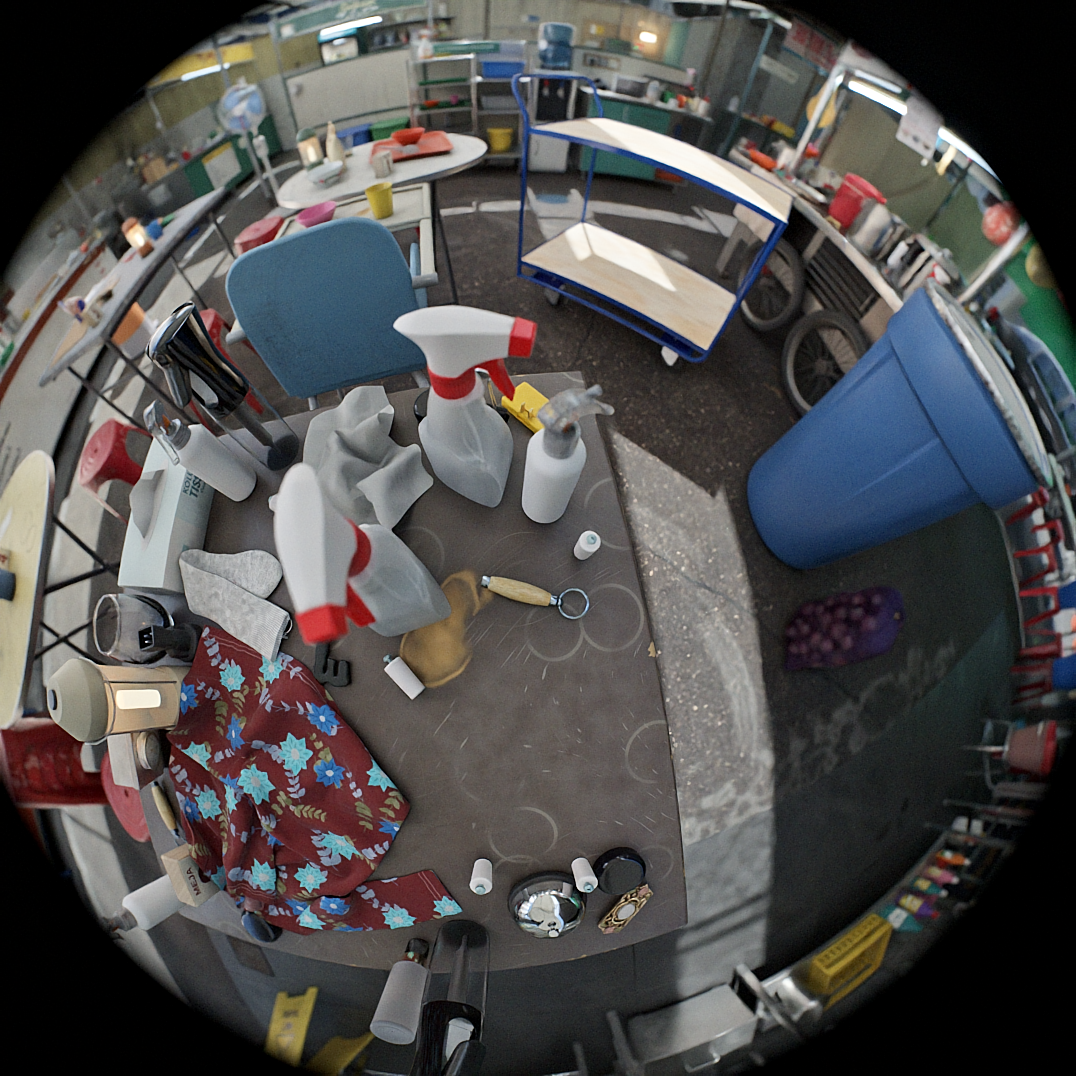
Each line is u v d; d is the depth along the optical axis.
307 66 1.750
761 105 1.929
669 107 1.442
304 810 0.257
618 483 1.235
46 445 0.961
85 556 0.969
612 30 1.893
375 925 0.223
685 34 1.590
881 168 1.081
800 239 1.093
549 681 0.336
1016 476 0.281
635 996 0.579
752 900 0.734
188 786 0.223
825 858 0.770
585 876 0.237
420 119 1.713
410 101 1.328
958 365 0.328
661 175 2.122
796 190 0.918
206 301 1.557
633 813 0.292
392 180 0.700
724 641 1.076
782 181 0.938
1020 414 0.313
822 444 0.821
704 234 2.006
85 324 0.539
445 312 0.195
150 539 0.286
